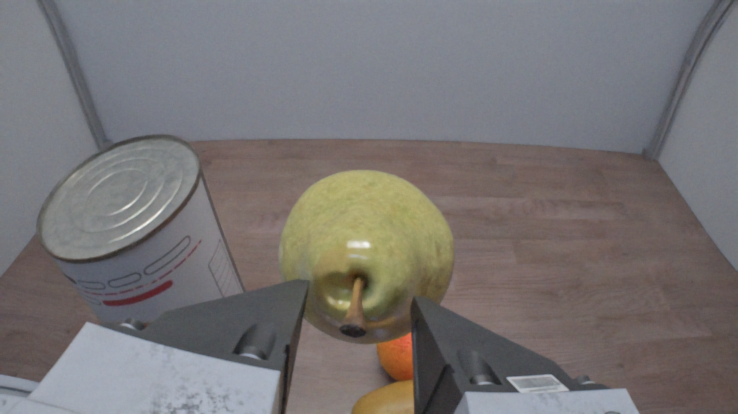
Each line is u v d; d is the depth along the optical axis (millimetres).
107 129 769
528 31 585
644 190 628
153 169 315
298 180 673
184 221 281
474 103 687
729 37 491
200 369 67
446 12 582
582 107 664
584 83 631
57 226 267
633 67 592
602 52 585
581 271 507
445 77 659
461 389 76
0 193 518
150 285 274
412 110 708
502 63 630
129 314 282
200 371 66
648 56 572
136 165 321
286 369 91
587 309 461
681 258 505
